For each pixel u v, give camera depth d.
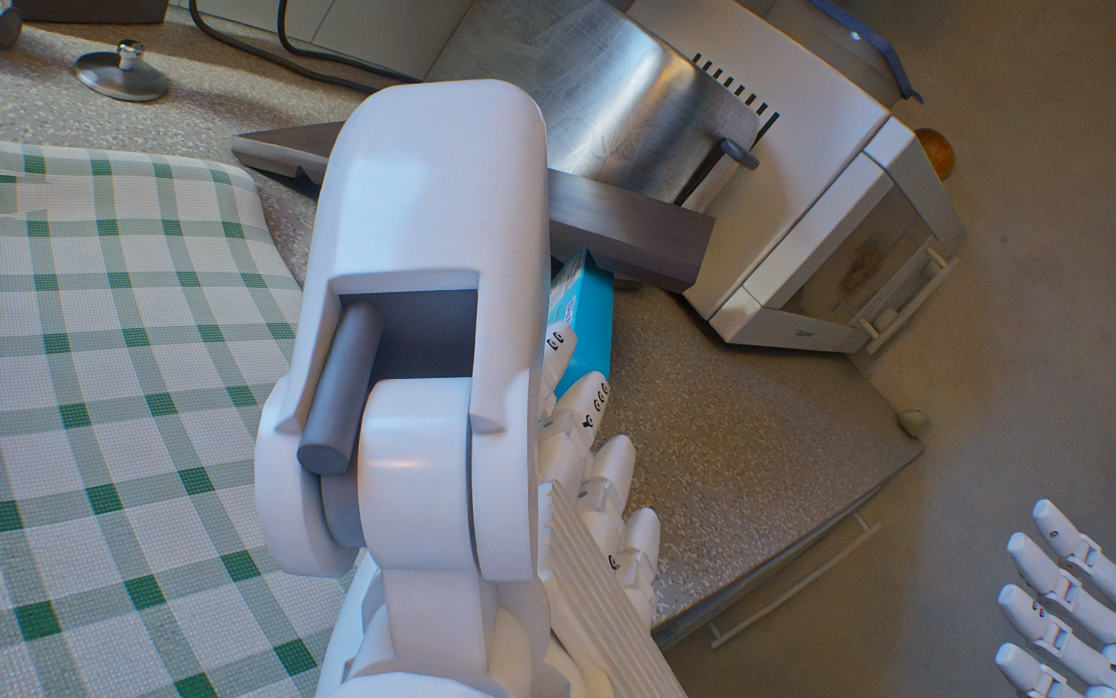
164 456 0.192
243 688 0.153
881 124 0.497
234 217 0.298
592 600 0.072
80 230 0.230
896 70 0.599
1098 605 0.207
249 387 0.239
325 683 0.059
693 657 1.133
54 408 0.174
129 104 0.327
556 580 0.063
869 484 0.605
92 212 0.238
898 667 0.890
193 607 0.162
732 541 0.377
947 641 0.843
